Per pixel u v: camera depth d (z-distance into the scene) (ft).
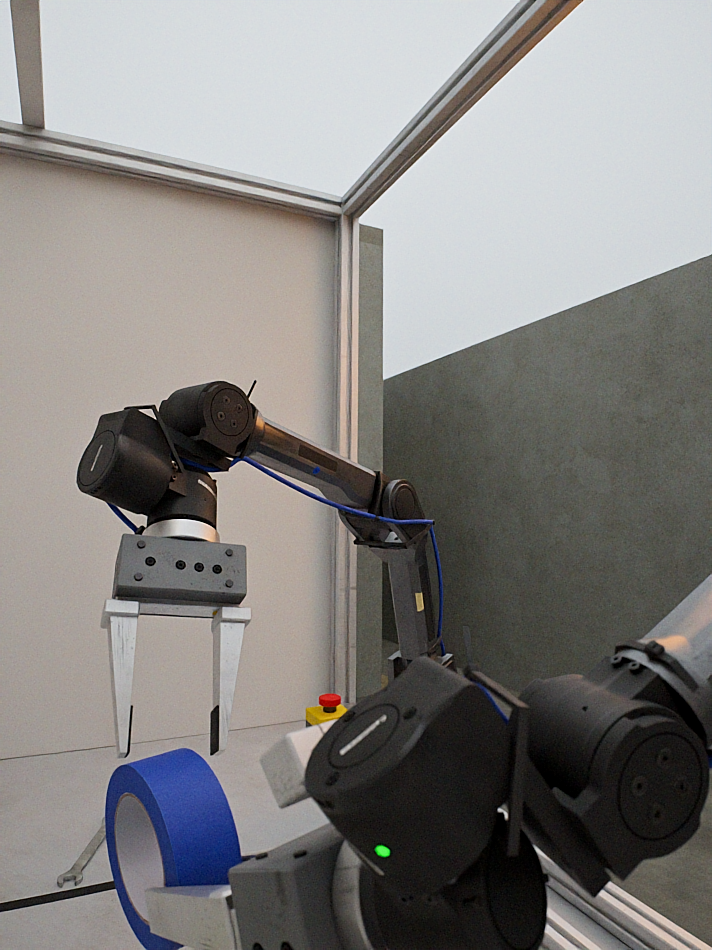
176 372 3.642
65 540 3.332
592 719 0.806
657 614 9.479
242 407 1.803
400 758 0.679
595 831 0.728
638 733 0.754
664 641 0.898
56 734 3.257
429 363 15.658
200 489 1.698
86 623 3.357
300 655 3.894
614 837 0.736
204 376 3.715
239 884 0.871
